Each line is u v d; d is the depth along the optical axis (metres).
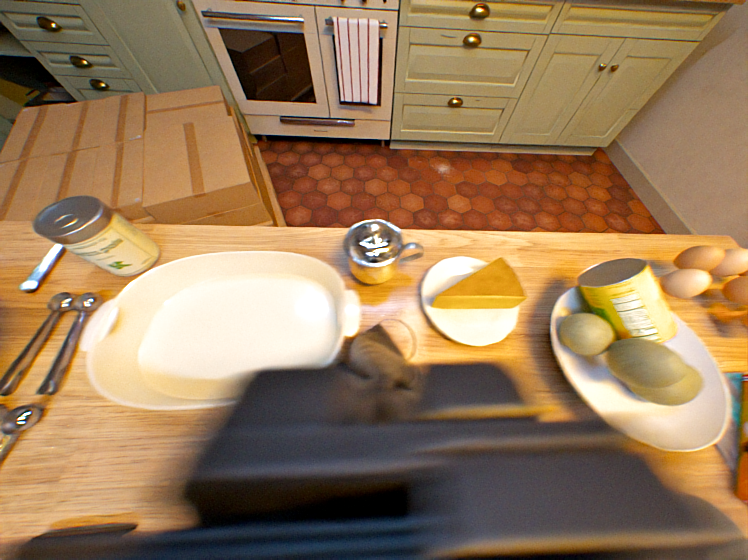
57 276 0.399
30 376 0.327
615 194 1.749
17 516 0.261
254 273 0.409
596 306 0.349
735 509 0.293
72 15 1.204
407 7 1.192
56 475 0.279
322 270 0.378
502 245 0.477
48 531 0.257
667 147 1.590
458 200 1.642
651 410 0.330
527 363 0.366
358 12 1.211
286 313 0.379
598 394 0.339
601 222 1.603
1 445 0.278
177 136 1.047
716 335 0.404
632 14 1.231
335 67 1.402
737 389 0.358
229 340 0.354
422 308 0.402
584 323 0.329
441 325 0.373
